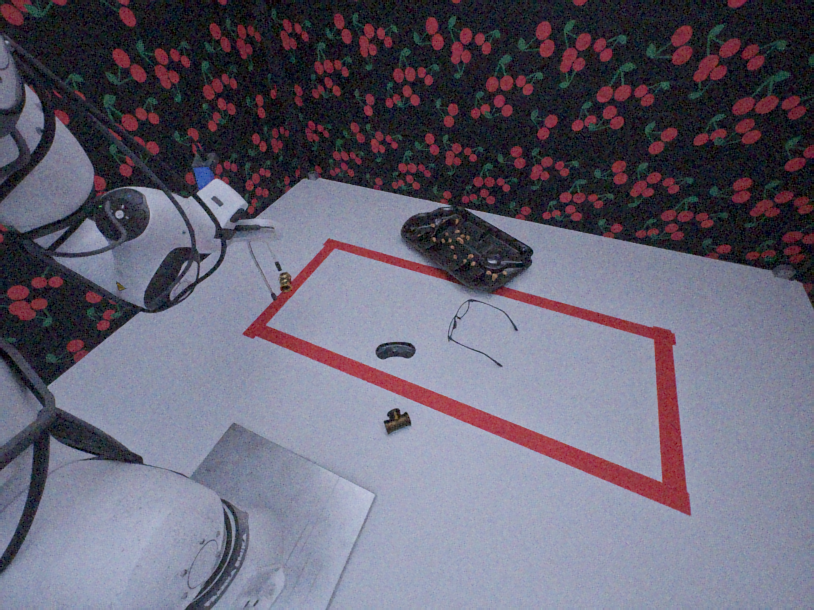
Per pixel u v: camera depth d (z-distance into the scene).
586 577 0.505
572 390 0.701
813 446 0.615
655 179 0.863
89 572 0.211
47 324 0.720
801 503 0.558
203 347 0.806
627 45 0.708
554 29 0.736
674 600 0.486
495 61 0.820
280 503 0.568
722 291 0.865
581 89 0.792
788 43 0.624
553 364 0.742
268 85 1.056
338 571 0.506
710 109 0.728
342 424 0.670
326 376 0.742
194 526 0.247
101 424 0.688
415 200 1.197
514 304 0.861
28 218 0.298
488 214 1.125
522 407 0.680
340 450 0.637
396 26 0.852
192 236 0.395
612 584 0.499
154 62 0.761
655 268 0.929
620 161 0.865
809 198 0.769
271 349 0.795
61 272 0.378
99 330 0.814
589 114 0.820
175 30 0.782
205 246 0.547
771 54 0.641
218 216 0.557
